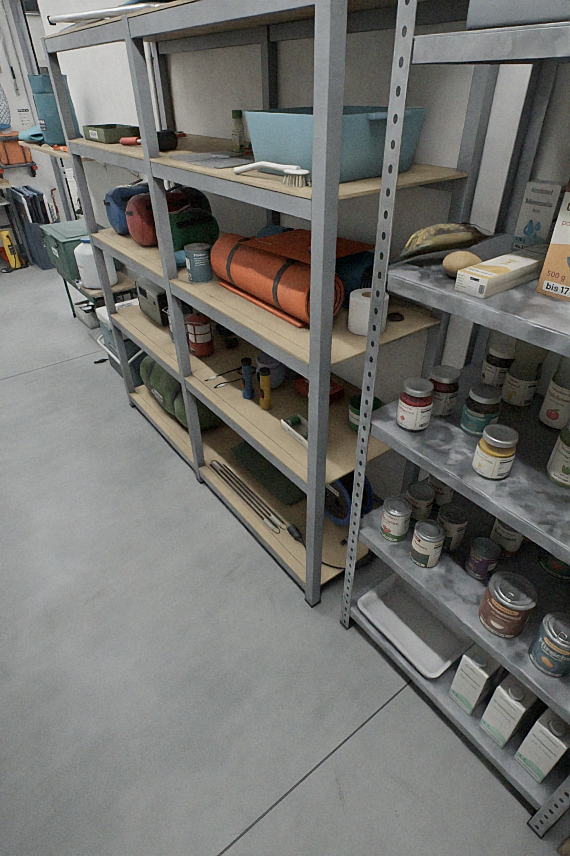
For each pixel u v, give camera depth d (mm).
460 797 1271
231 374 1955
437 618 1556
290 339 1297
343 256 1315
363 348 1247
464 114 1160
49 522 2095
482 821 1229
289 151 1095
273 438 1601
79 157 2084
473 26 699
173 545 1979
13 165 4766
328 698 1480
